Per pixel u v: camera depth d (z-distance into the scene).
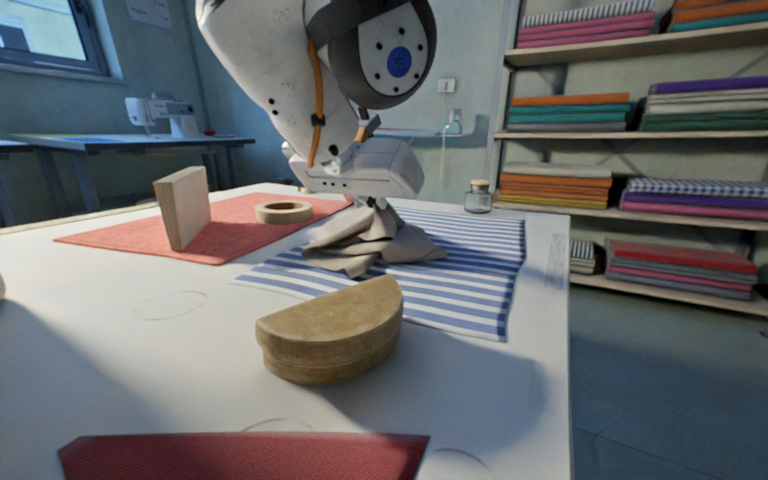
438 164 2.713
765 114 1.692
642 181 1.953
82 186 2.273
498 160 2.542
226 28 0.339
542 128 1.999
